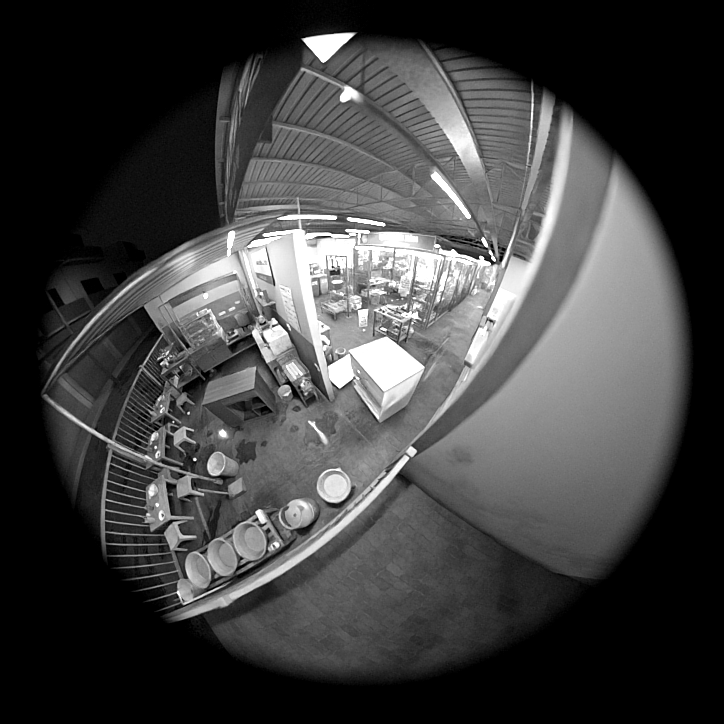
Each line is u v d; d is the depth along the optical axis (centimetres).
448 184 58.8
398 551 88.8
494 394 37.9
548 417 24.9
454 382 271.4
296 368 208.2
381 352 190.5
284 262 111.0
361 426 208.8
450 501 100.6
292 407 226.1
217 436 168.4
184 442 143.0
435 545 88.9
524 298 21.8
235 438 173.3
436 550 84.1
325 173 255.0
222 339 248.9
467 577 49.9
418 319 431.6
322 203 486.1
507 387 33.6
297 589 47.9
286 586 48.0
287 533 96.8
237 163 48.9
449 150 129.6
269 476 144.3
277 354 206.5
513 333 27.2
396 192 405.8
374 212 694.4
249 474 140.2
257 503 115.4
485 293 930.9
